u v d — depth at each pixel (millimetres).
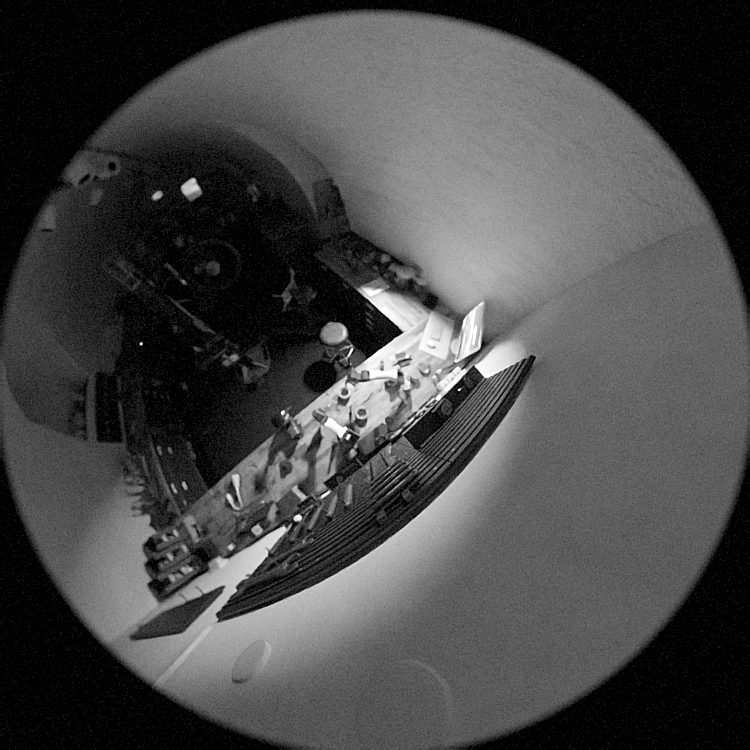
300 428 1444
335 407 1527
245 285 2952
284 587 228
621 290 180
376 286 1928
